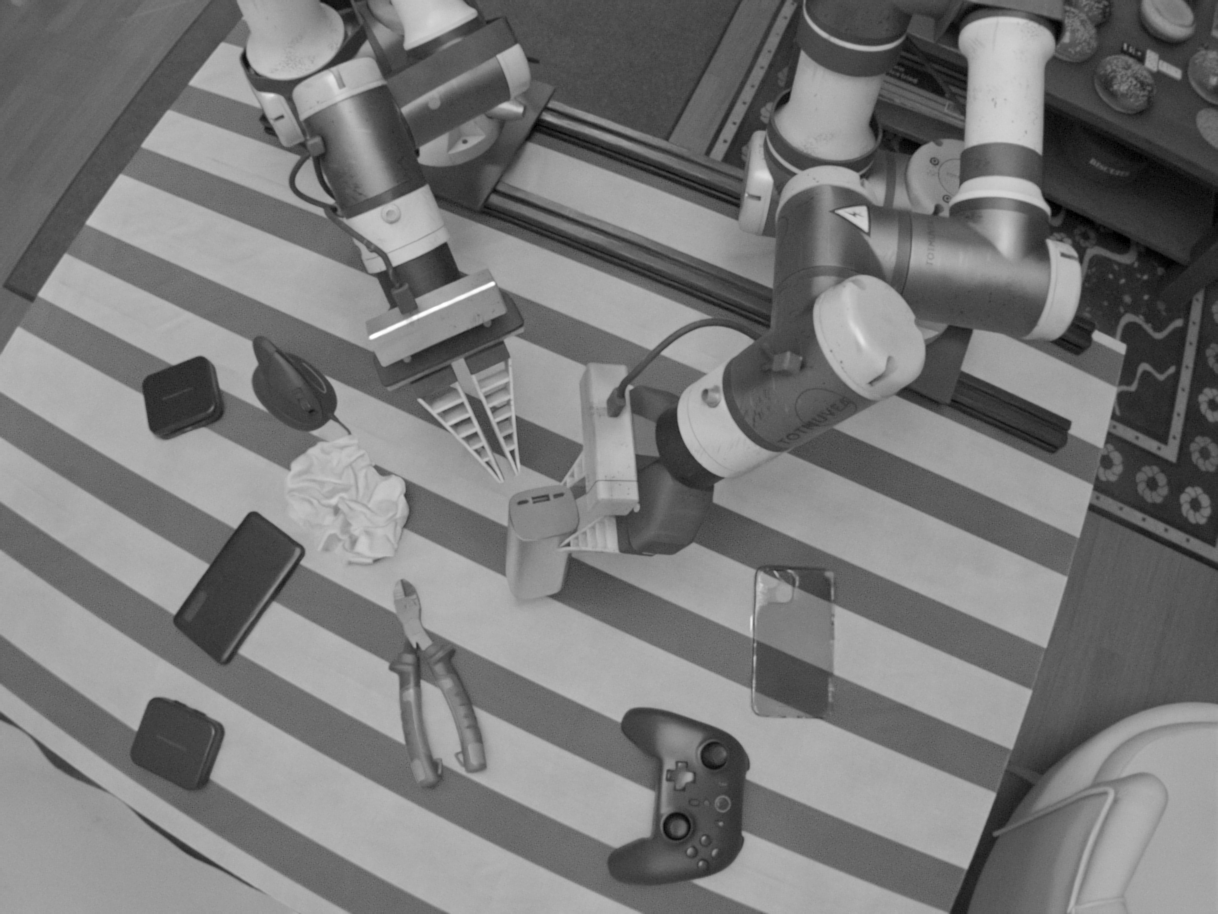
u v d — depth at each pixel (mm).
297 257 936
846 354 423
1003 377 890
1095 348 901
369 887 739
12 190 1814
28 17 2001
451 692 772
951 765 771
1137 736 1074
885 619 814
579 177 965
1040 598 818
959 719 784
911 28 1390
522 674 800
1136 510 1563
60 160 1835
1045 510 846
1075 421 875
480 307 571
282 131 758
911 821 755
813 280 463
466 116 665
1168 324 1686
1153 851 986
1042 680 1473
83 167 1819
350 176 561
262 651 805
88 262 940
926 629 811
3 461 864
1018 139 488
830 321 428
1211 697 1453
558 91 1856
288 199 960
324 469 845
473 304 568
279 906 719
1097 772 1088
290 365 828
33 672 794
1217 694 1454
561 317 911
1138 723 1114
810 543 837
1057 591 820
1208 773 1017
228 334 908
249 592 810
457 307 565
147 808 756
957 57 1386
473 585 826
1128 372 1651
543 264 930
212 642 794
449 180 922
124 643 805
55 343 908
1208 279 1569
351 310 915
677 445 527
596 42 1901
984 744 776
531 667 802
